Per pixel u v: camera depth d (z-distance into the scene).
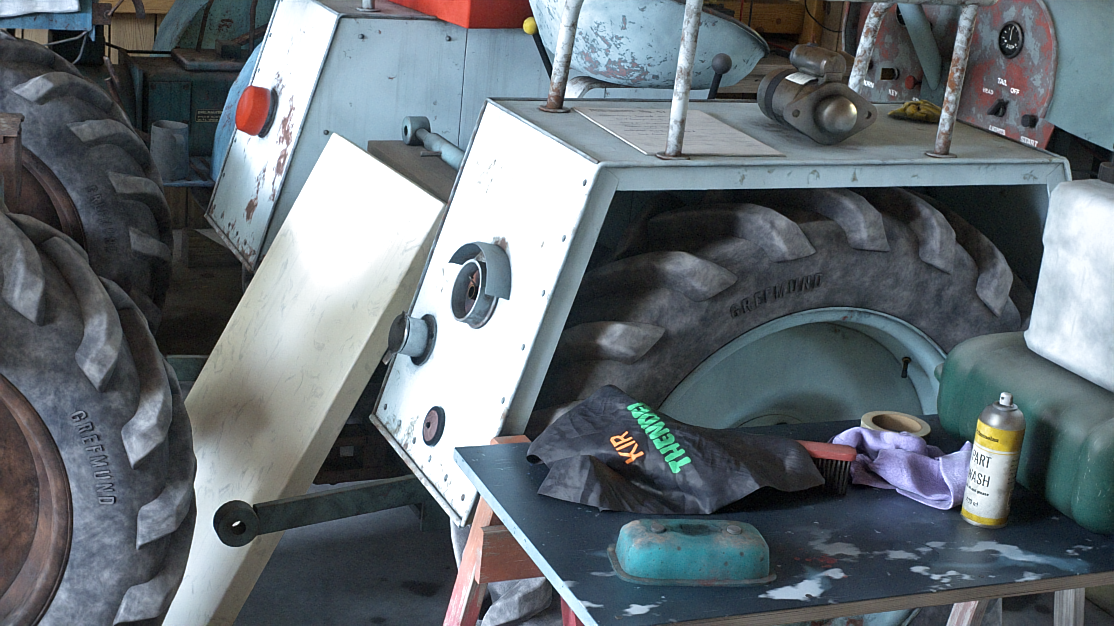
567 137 2.605
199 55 4.982
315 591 3.656
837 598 2.063
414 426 2.786
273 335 3.408
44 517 2.723
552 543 2.134
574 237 2.468
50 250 2.615
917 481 2.390
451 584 3.747
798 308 2.721
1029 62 3.505
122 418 2.611
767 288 2.663
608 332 2.569
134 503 2.658
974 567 2.186
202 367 3.629
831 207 2.699
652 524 2.104
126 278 3.938
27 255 2.503
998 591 2.153
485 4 3.565
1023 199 2.978
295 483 3.132
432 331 2.797
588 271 2.732
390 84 3.669
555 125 2.684
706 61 3.225
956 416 2.542
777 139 2.748
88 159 3.827
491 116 2.805
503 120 2.762
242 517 2.917
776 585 2.081
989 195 3.076
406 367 2.867
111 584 2.692
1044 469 2.338
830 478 2.368
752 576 2.081
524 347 2.518
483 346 2.636
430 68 3.696
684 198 3.053
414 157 3.520
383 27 3.621
